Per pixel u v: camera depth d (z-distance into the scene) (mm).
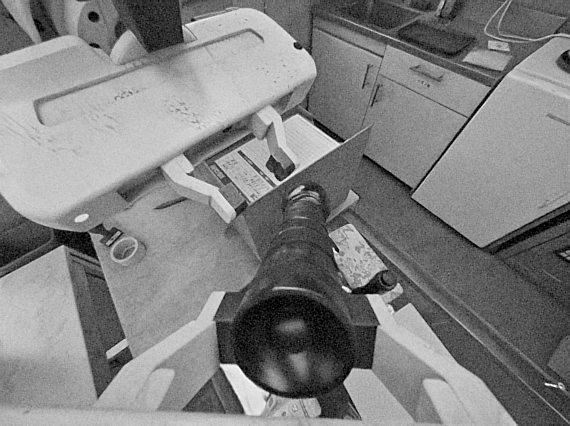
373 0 1387
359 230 466
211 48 152
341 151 321
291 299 61
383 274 271
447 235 1394
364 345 71
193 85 136
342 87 1502
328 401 692
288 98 178
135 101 123
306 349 65
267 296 56
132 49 124
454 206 1282
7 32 178
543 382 327
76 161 105
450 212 1324
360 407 314
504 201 1062
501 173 1008
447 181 1233
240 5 1133
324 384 59
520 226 1068
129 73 129
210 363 72
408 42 1067
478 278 1253
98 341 466
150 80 131
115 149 112
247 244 451
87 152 108
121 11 112
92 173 106
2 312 466
